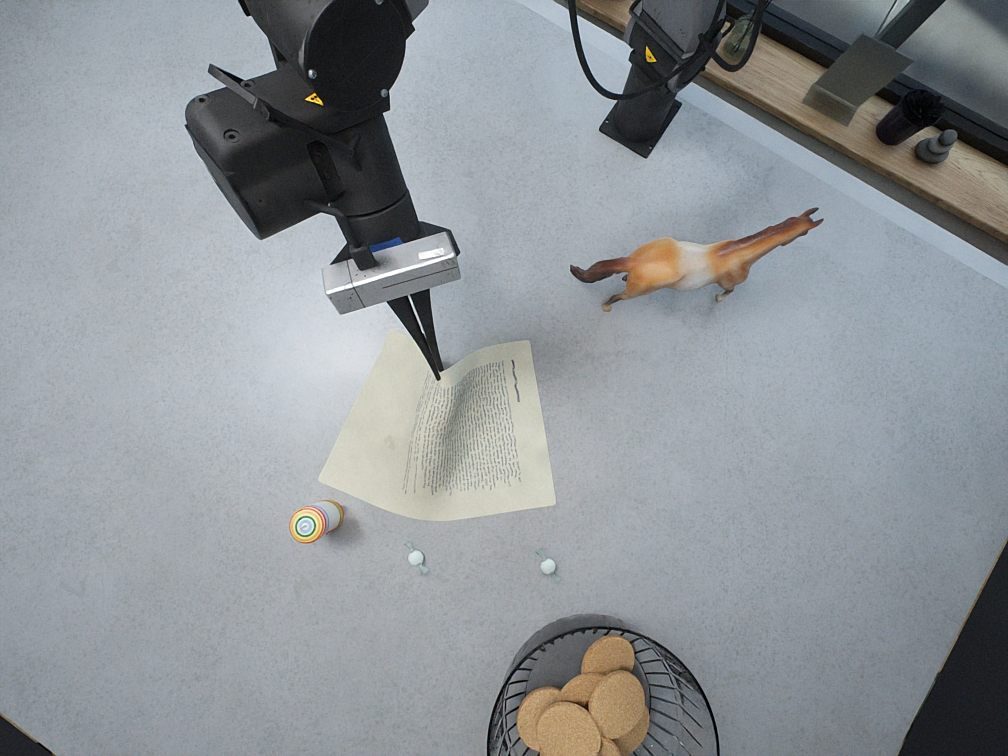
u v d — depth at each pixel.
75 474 0.524
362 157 0.262
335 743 0.491
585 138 0.572
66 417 0.531
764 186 0.565
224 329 0.544
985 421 0.532
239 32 0.589
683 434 0.530
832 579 0.511
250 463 0.525
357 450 0.526
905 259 0.554
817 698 0.497
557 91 0.580
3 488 0.522
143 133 0.573
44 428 0.530
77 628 0.504
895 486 0.523
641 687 0.458
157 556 0.513
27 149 0.570
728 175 0.567
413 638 0.503
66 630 0.504
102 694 0.496
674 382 0.537
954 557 0.514
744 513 0.519
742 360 0.540
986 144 1.033
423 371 0.490
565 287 0.550
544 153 0.570
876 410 0.533
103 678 0.498
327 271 0.280
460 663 0.500
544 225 0.559
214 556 0.513
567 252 0.555
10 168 0.567
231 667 0.500
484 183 0.565
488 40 0.588
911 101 0.973
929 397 0.535
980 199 1.037
